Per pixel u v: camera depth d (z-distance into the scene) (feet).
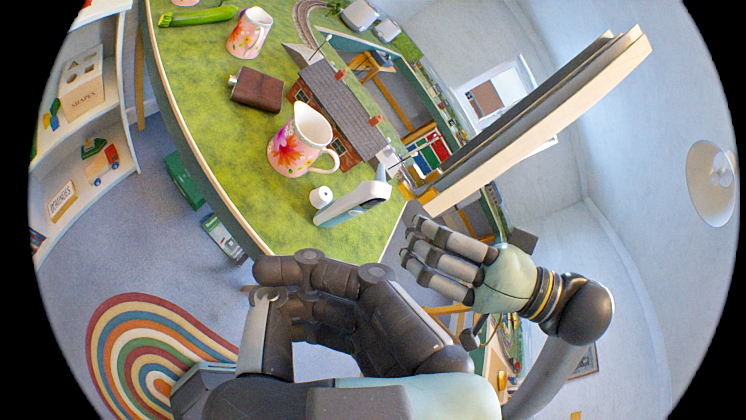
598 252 4.517
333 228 1.160
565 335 0.390
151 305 1.228
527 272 0.501
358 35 3.020
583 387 1.835
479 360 2.366
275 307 0.249
